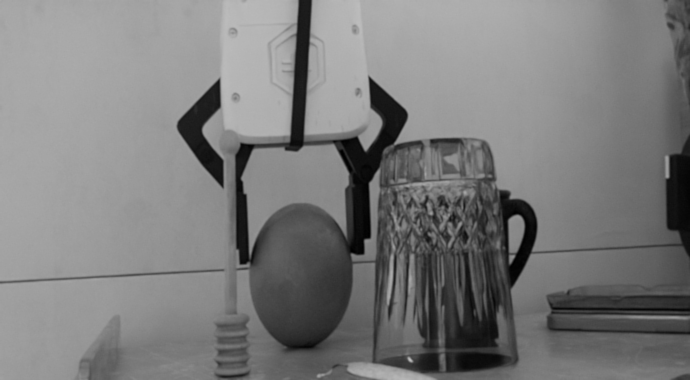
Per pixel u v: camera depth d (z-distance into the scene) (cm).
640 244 67.6
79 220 53.6
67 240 53.3
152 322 54.6
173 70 56.3
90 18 54.8
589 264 65.9
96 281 53.6
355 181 47.2
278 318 44.8
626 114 68.2
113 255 54.1
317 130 44.8
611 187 67.2
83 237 53.6
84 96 54.3
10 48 53.0
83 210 53.7
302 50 44.2
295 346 46.6
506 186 64.0
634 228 67.6
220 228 56.5
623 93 68.3
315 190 59.0
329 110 45.0
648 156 68.6
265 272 44.7
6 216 52.2
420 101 62.2
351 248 47.6
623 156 67.8
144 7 56.0
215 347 37.0
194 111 45.7
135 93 55.4
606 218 66.8
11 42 53.1
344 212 59.5
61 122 53.7
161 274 55.1
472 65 63.9
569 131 66.3
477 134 63.5
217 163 45.7
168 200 55.5
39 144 53.2
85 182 53.9
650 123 68.9
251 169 57.6
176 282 55.3
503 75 64.7
